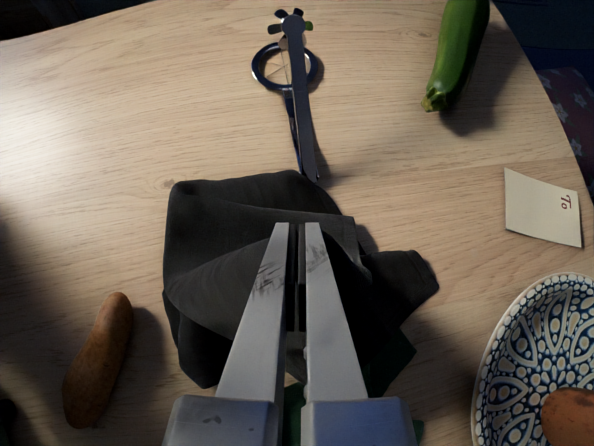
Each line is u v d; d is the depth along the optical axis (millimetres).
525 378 244
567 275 245
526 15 1562
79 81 312
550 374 245
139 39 328
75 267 260
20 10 922
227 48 326
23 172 281
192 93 309
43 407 225
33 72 315
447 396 245
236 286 162
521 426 232
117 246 267
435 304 266
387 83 321
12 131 293
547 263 279
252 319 69
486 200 293
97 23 337
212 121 301
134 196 279
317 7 348
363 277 124
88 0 1445
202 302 194
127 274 261
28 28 1017
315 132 302
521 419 234
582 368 247
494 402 237
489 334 260
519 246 282
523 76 341
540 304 252
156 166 287
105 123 298
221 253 258
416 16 354
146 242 269
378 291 257
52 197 276
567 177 306
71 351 241
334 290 79
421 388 247
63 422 223
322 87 316
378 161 297
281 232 108
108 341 218
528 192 296
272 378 55
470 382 248
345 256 120
